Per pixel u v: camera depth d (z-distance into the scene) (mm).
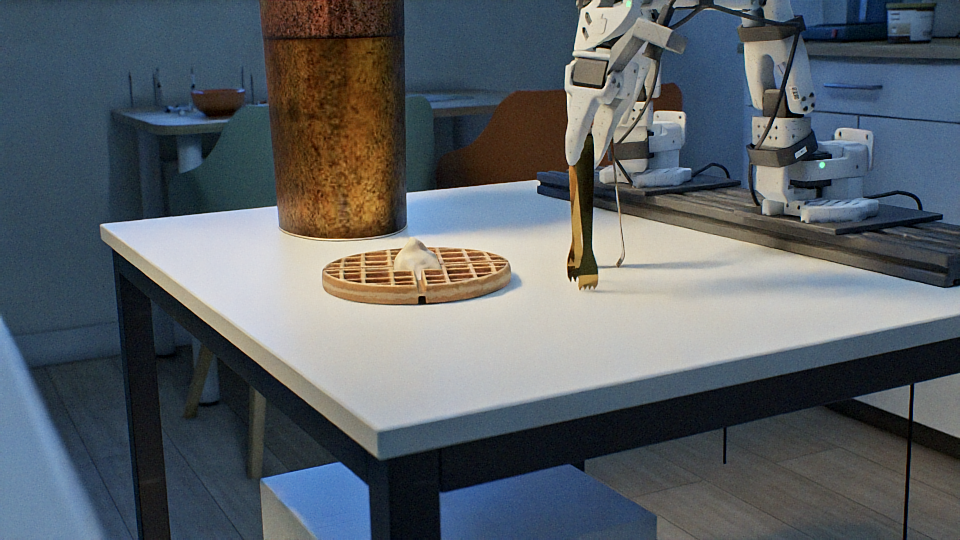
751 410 874
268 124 2471
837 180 1192
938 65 2440
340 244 1308
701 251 1218
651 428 832
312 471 1407
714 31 3753
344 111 1289
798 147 1143
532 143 2749
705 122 3847
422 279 1057
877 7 2919
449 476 760
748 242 1255
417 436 732
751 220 1245
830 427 2820
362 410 753
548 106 2724
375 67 1292
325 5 1261
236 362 1024
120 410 3082
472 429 750
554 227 1376
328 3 1260
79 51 3416
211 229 1424
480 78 4012
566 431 797
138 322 1480
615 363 839
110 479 2617
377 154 1315
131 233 1411
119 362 3520
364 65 1283
